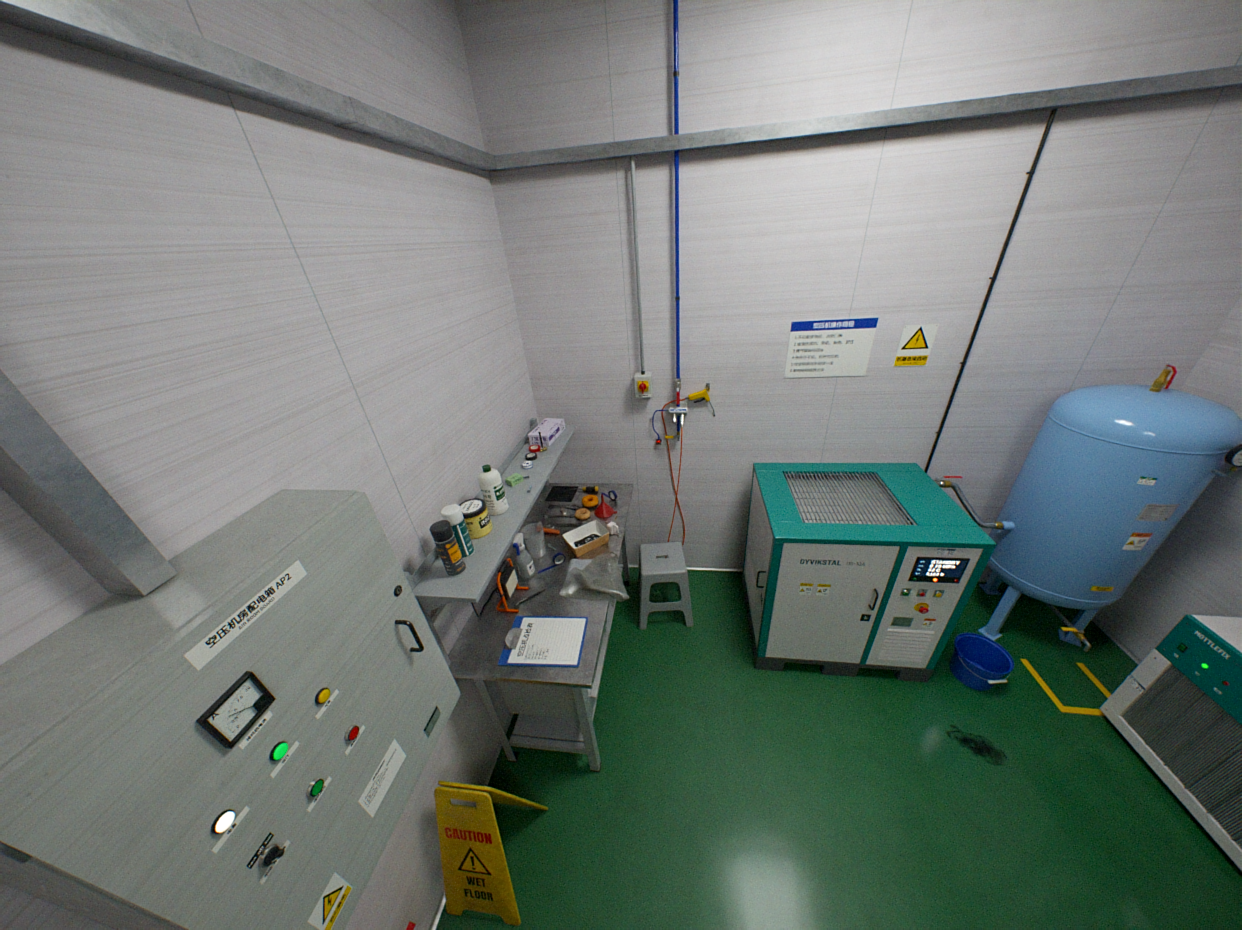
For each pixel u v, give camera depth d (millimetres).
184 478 768
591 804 1814
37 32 597
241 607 665
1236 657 1495
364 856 924
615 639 2548
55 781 473
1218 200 1666
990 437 2268
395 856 1331
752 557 2449
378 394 1245
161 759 567
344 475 1123
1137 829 1628
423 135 1346
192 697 601
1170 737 1703
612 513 2327
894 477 2178
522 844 1711
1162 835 1608
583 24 1637
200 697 611
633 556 3065
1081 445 1803
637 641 2524
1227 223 1698
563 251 2064
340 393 1109
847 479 2210
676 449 2556
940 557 1764
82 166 640
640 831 1721
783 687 2211
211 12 812
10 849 444
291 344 972
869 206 1814
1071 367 2040
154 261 725
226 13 838
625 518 2289
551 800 1838
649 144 1746
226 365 836
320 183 1049
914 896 1506
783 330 2121
